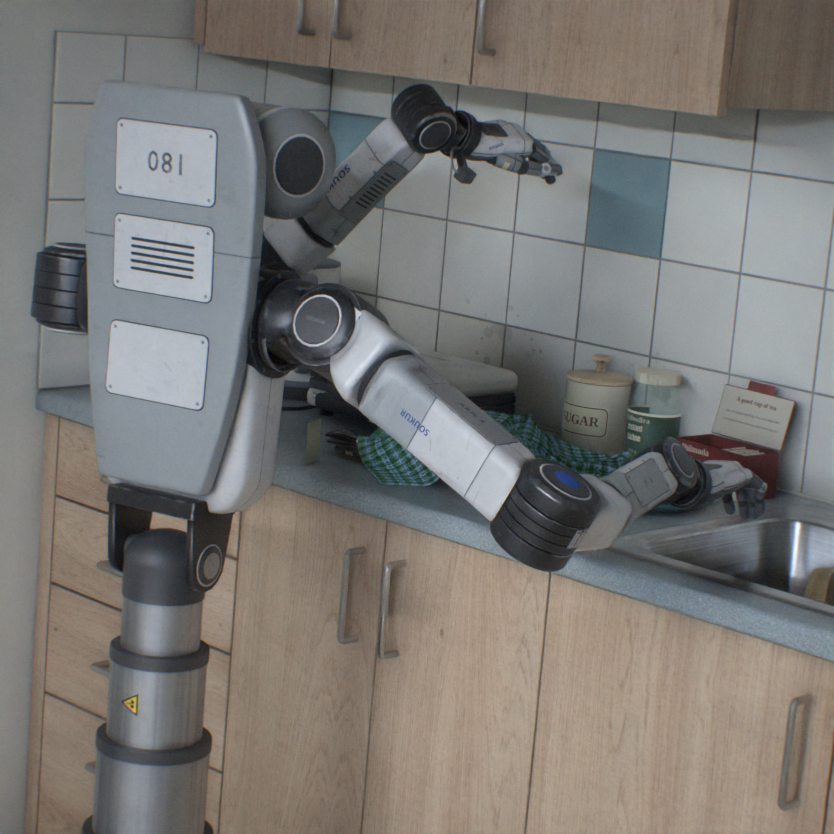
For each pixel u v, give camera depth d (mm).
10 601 3655
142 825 2741
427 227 3794
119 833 2750
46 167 3544
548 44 3156
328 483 3145
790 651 2636
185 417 2654
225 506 2688
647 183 3458
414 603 3069
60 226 3573
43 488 3648
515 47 3199
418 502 3048
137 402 2688
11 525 3627
